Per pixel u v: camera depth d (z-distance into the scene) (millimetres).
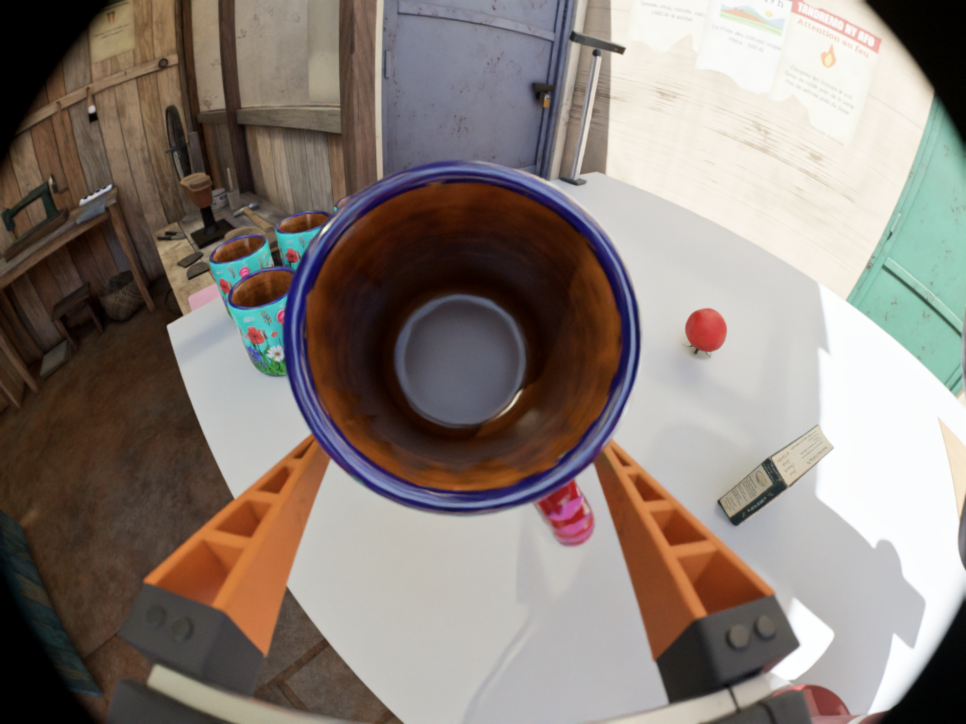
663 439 374
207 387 365
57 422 1003
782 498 322
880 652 168
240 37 1383
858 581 237
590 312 101
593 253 84
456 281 167
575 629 237
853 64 548
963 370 59
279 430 339
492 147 1317
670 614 52
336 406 85
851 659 176
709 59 928
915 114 464
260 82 1708
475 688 202
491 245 121
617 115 1325
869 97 578
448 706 191
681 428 386
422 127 1027
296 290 76
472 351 171
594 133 1444
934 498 298
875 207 780
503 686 204
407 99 920
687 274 661
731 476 343
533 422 132
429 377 169
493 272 148
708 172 1214
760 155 1026
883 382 504
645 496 82
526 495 77
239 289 349
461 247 126
